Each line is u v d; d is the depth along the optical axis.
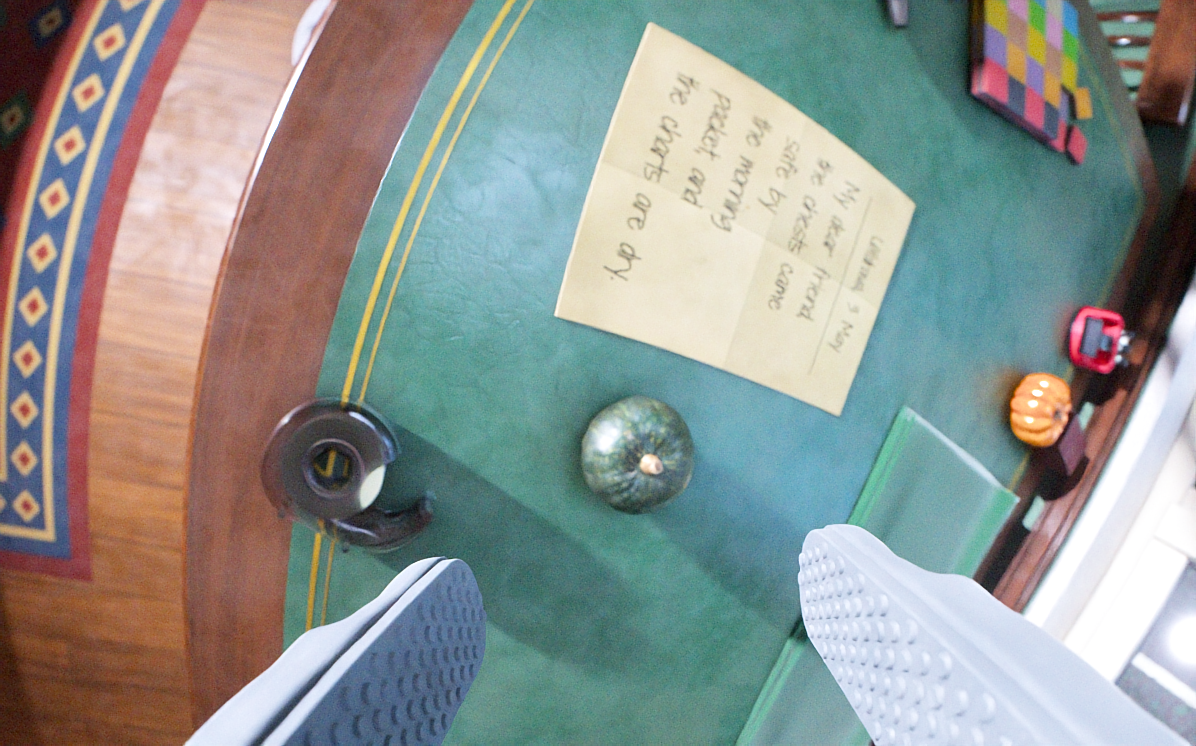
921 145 0.263
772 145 0.233
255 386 0.195
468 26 0.135
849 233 0.289
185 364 0.644
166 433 0.686
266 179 0.141
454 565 0.089
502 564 0.323
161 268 0.523
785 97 0.216
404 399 0.238
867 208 0.282
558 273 0.237
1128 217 0.387
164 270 0.528
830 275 0.304
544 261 0.230
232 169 0.494
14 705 0.680
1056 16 0.192
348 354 0.211
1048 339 0.442
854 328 0.337
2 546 0.544
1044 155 0.300
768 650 0.502
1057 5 0.184
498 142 0.181
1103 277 0.426
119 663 0.829
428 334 0.225
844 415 0.382
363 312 0.203
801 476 0.398
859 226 0.288
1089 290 0.428
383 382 0.228
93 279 0.450
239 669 0.266
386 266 0.195
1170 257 0.413
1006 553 0.645
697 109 0.205
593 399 0.289
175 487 0.747
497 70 0.156
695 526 0.378
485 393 0.258
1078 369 0.498
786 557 0.441
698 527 0.380
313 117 0.134
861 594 0.074
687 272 0.265
